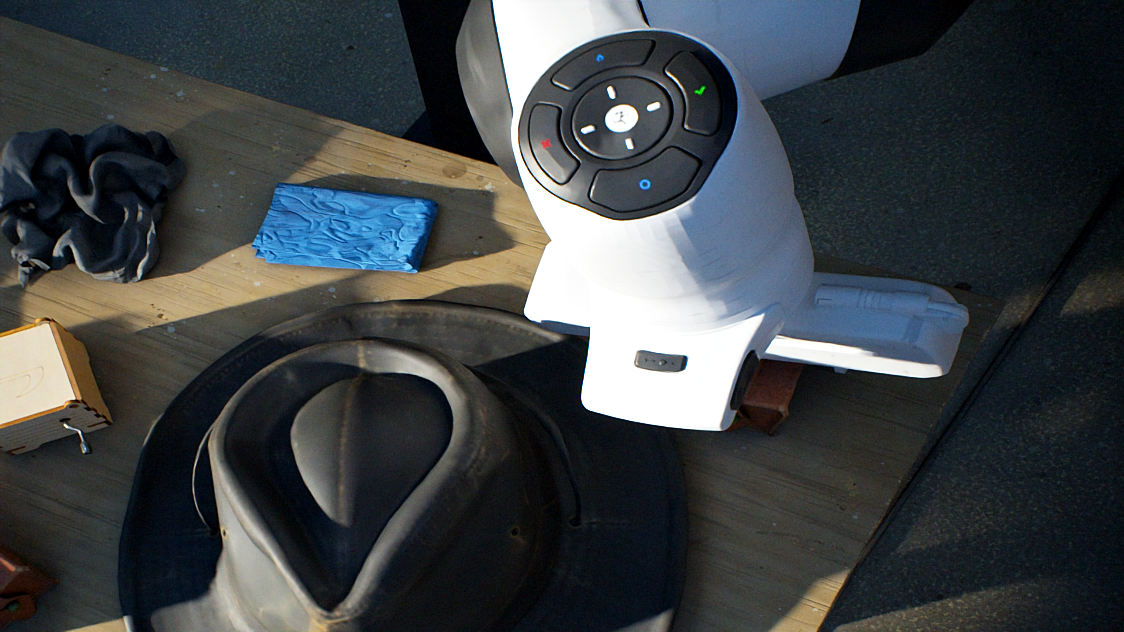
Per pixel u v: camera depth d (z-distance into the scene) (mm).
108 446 770
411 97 1717
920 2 441
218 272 804
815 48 458
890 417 696
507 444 612
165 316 798
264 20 1806
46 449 776
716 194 408
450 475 580
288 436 624
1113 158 1515
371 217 790
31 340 753
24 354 750
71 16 1865
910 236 1520
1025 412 1419
